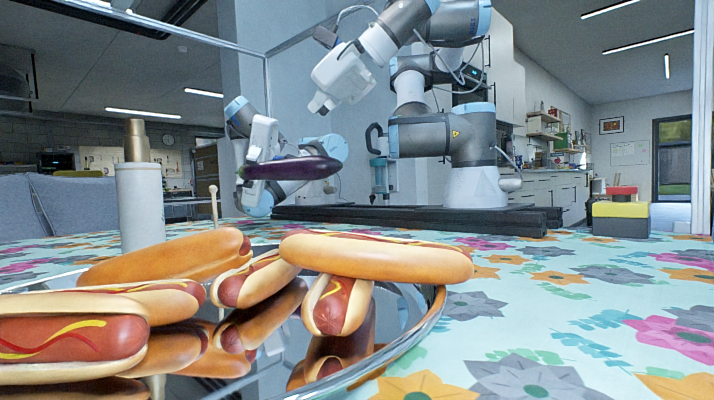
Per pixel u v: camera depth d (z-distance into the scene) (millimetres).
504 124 2925
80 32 3938
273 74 1918
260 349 213
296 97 2036
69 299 186
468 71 2399
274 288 299
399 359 182
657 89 7933
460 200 659
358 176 2109
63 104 6958
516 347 203
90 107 7265
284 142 831
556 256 426
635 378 169
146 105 7265
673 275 331
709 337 208
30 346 178
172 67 5120
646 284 308
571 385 165
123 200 462
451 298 291
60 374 176
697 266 359
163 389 175
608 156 9246
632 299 273
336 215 900
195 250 285
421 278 239
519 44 4823
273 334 233
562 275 345
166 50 4504
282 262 327
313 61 2132
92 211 1940
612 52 5346
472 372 179
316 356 201
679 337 209
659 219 5797
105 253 596
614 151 9141
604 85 7317
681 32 4681
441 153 689
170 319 245
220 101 7169
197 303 253
